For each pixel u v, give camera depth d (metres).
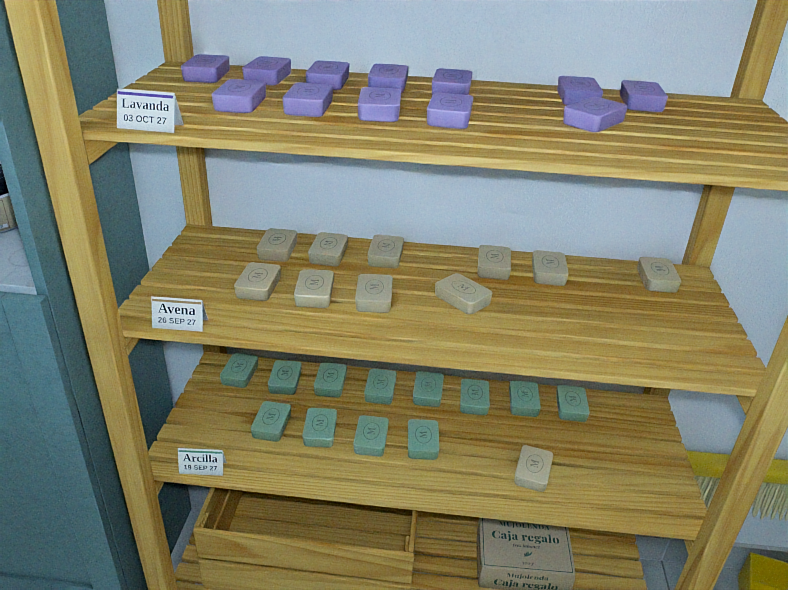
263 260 1.104
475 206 1.187
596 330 0.966
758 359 0.920
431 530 1.395
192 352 1.430
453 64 1.066
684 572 1.039
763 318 1.236
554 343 0.937
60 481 1.161
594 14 1.005
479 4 1.016
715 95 1.045
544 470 1.085
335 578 1.198
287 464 1.108
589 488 1.084
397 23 1.044
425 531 1.392
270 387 1.243
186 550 1.334
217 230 1.187
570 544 1.303
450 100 0.850
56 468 1.145
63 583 1.327
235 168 1.200
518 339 0.942
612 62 1.038
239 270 1.075
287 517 1.401
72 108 0.756
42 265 0.959
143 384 1.330
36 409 1.076
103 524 1.212
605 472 1.114
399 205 1.202
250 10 1.058
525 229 1.198
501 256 1.095
